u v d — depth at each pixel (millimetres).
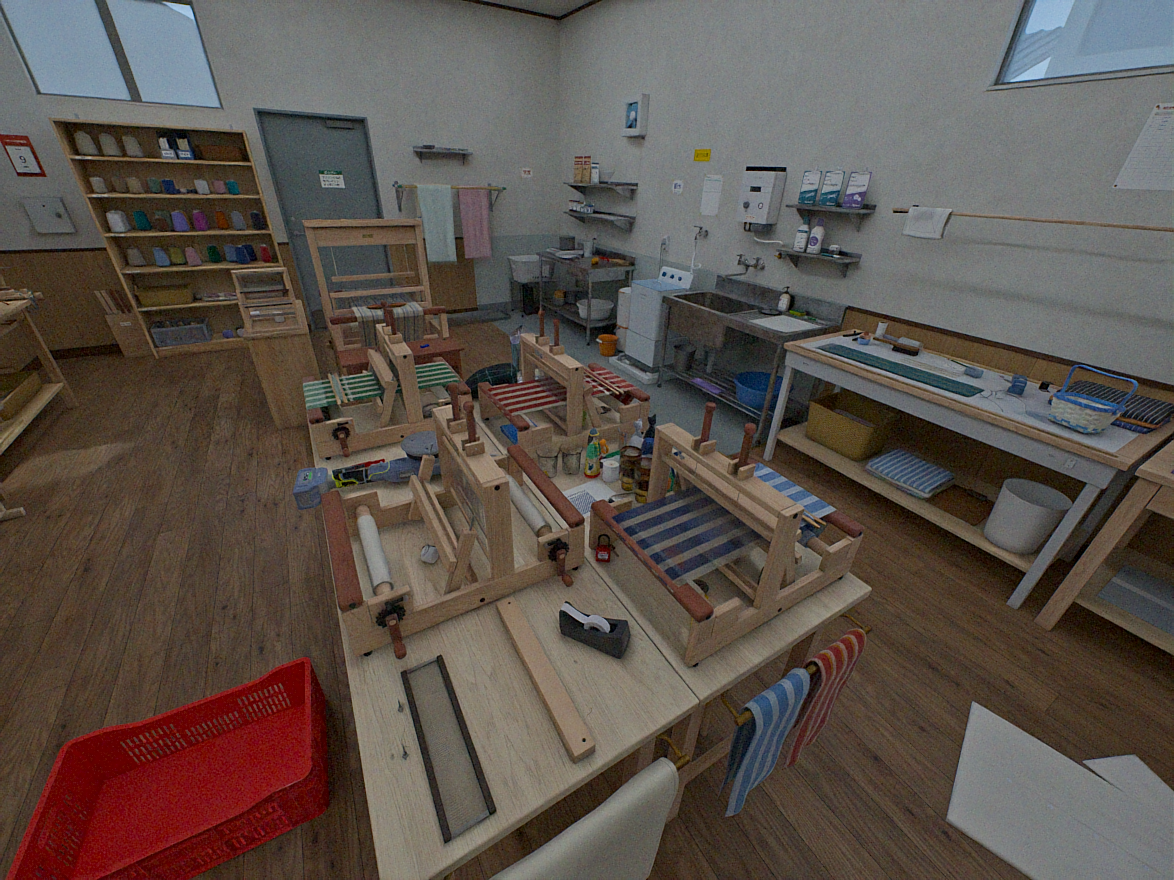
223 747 1482
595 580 1209
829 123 2952
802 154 3146
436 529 1117
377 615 966
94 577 2079
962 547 2440
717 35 3493
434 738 862
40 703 1598
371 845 1292
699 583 1190
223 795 1370
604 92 4750
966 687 1758
